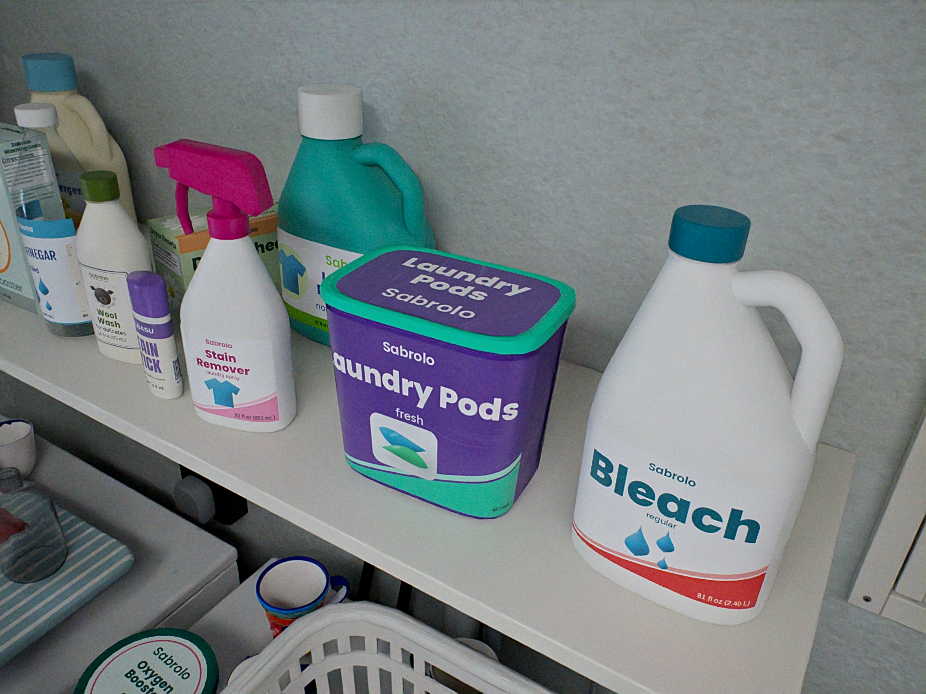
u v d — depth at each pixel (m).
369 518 0.603
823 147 0.619
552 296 0.578
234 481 0.643
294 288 0.833
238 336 0.645
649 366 0.473
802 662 0.498
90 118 0.987
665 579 0.516
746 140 0.649
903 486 0.662
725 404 0.452
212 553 1.153
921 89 0.568
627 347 0.488
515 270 0.618
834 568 0.769
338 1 0.814
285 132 0.933
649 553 0.515
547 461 0.678
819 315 0.433
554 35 0.702
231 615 1.051
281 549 1.344
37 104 0.758
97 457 1.599
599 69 0.692
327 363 0.815
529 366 0.531
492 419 0.547
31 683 0.946
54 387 0.757
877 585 0.714
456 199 0.836
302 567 1.008
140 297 0.688
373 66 0.823
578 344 0.827
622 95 0.690
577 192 0.754
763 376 0.453
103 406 0.726
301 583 1.016
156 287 0.683
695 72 0.648
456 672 0.727
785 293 0.435
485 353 0.518
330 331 0.590
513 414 0.547
